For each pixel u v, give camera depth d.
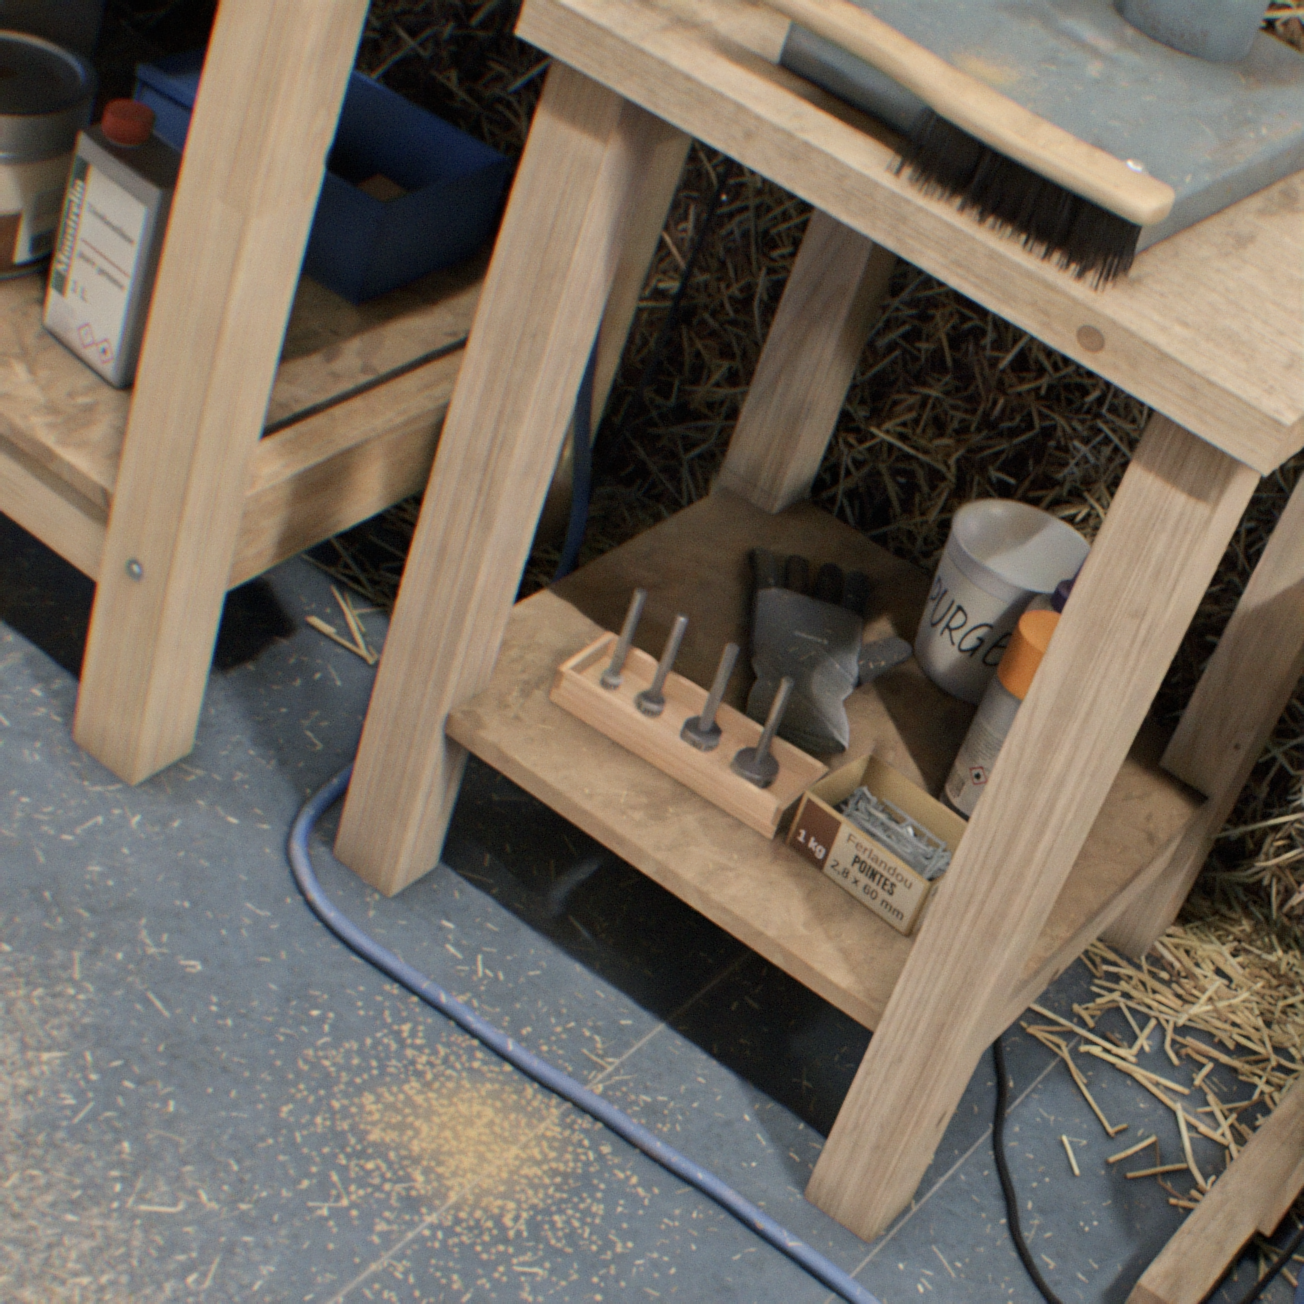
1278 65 1.785
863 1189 1.875
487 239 2.361
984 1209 1.965
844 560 2.213
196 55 2.189
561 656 1.975
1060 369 2.190
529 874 2.054
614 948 2.028
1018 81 1.586
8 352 1.921
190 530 1.825
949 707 2.109
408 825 1.932
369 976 1.907
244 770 2.019
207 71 1.629
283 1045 1.825
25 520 1.909
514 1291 1.742
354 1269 1.703
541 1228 1.792
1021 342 2.148
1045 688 1.624
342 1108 1.803
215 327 1.719
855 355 2.175
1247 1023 2.232
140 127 1.850
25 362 1.919
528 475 1.774
